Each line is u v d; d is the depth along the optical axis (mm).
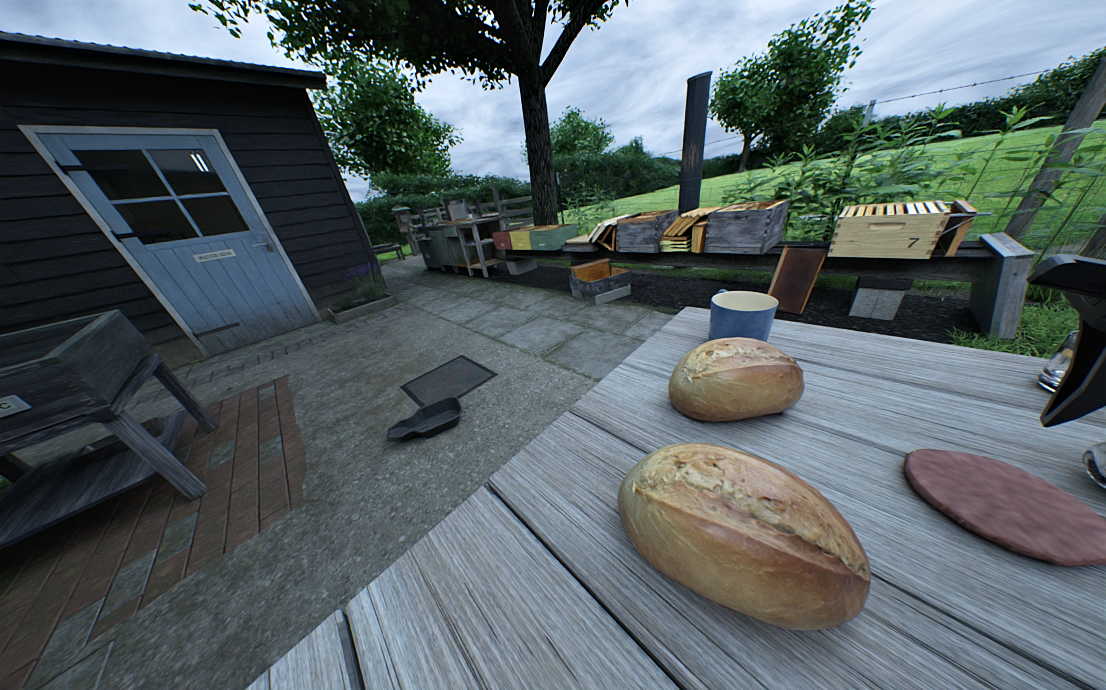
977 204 3771
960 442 260
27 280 2274
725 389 288
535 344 2235
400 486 1226
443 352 2344
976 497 209
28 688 800
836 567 148
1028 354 1382
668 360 444
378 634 199
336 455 1452
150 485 1456
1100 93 1940
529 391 1698
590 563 218
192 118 2650
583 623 188
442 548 243
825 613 146
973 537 199
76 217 2363
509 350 2205
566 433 339
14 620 969
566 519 250
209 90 2677
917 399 310
